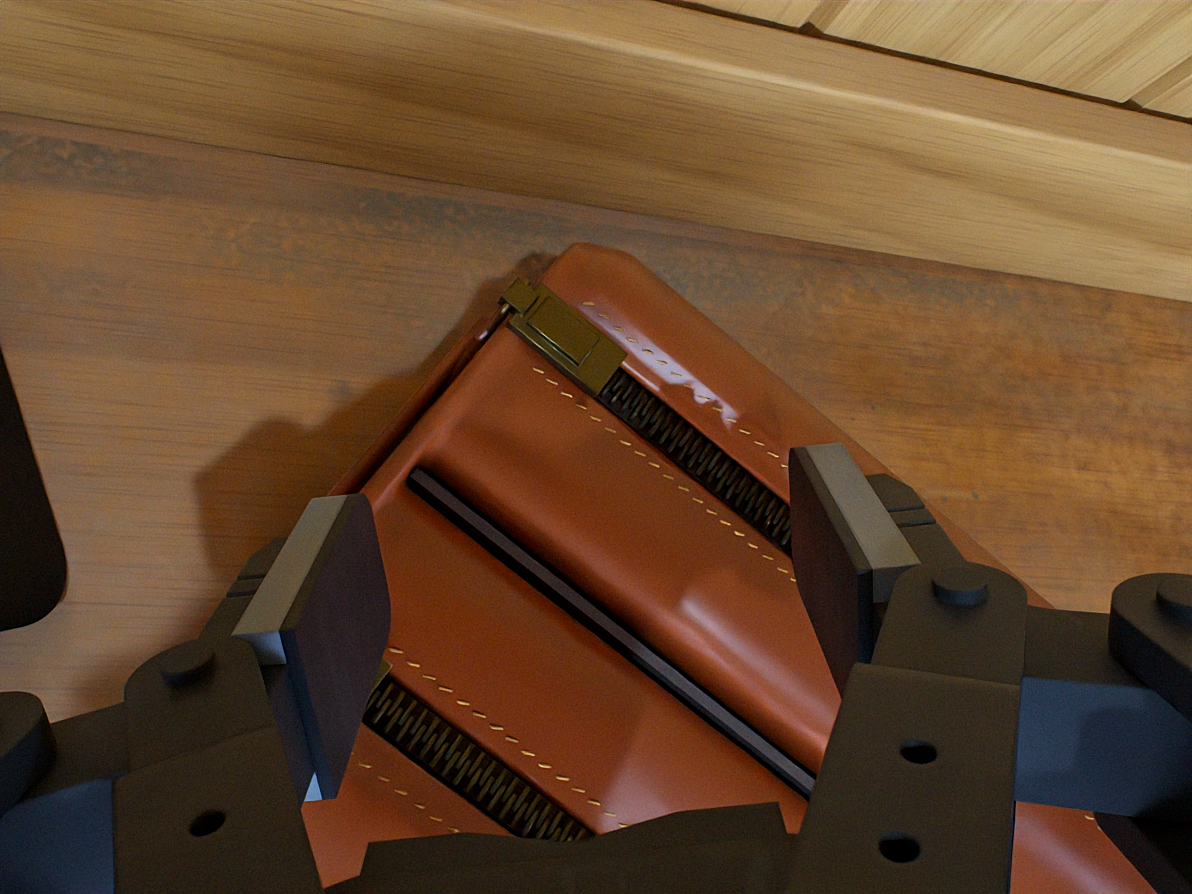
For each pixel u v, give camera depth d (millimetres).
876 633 104
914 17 289
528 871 70
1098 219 367
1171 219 367
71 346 293
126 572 283
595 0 272
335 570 120
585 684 196
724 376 222
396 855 74
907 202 355
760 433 221
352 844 177
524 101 296
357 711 123
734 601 210
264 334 312
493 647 192
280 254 319
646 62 278
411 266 332
